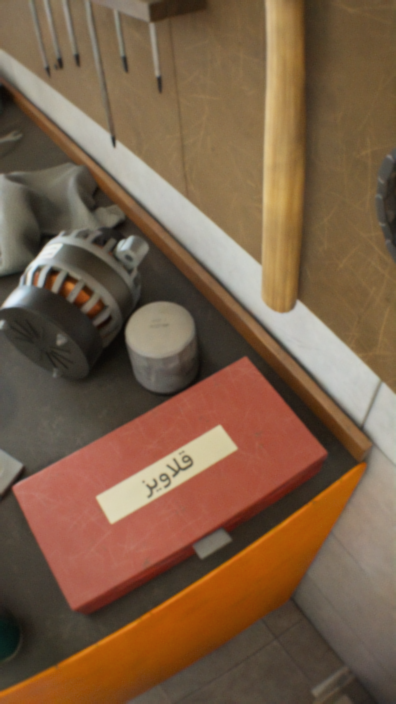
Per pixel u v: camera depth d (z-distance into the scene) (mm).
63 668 426
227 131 398
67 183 808
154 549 444
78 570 436
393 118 251
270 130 305
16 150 913
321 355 527
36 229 707
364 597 757
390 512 554
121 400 585
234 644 1157
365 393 487
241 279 601
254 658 1131
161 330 536
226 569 476
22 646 432
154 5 306
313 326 513
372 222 311
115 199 774
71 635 438
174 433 509
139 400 583
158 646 607
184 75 405
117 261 569
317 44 265
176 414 522
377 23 220
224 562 472
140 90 487
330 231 354
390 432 479
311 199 354
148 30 410
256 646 1149
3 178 743
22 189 717
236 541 483
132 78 487
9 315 542
